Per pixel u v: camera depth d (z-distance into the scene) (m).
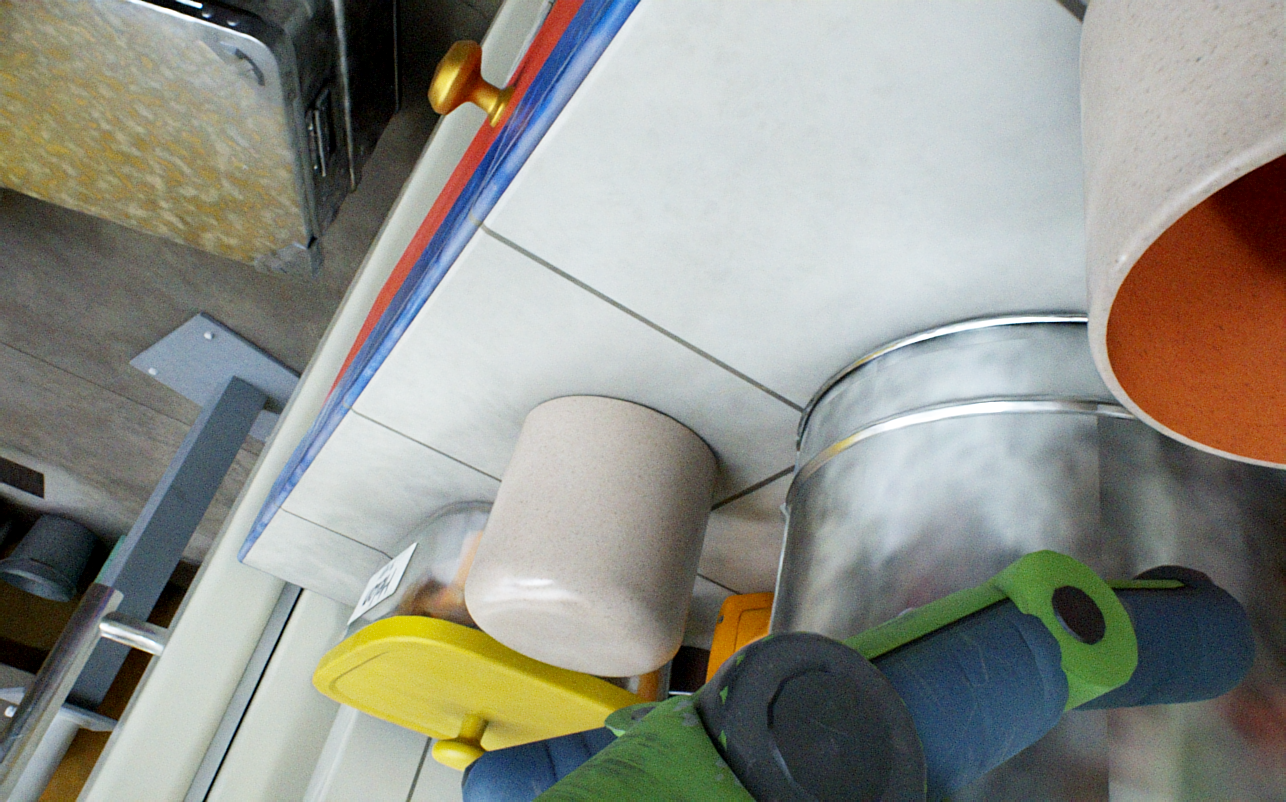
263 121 1.032
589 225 0.264
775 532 0.396
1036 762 0.190
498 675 0.409
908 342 0.270
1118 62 0.145
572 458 0.324
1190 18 0.130
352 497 0.473
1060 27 0.185
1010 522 0.221
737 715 0.078
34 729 0.574
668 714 0.082
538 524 0.311
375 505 0.475
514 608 0.308
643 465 0.324
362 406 0.388
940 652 0.094
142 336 2.264
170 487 2.123
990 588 0.106
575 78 0.224
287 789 0.600
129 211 1.234
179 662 0.596
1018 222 0.228
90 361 2.446
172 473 2.162
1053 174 0.214
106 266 2.034
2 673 3.290
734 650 0.441
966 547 0.223
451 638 0.389
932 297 0.256
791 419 0.322
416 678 0.442
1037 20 0.185
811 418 0.306
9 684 3.288
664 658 0.323
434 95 0.397
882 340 0.276
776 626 0.273
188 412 2.570
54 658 0.593
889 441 0.256
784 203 0.240
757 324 0.284
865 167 0.225
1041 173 0.214
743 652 0.083
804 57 0.204
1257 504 0.221
